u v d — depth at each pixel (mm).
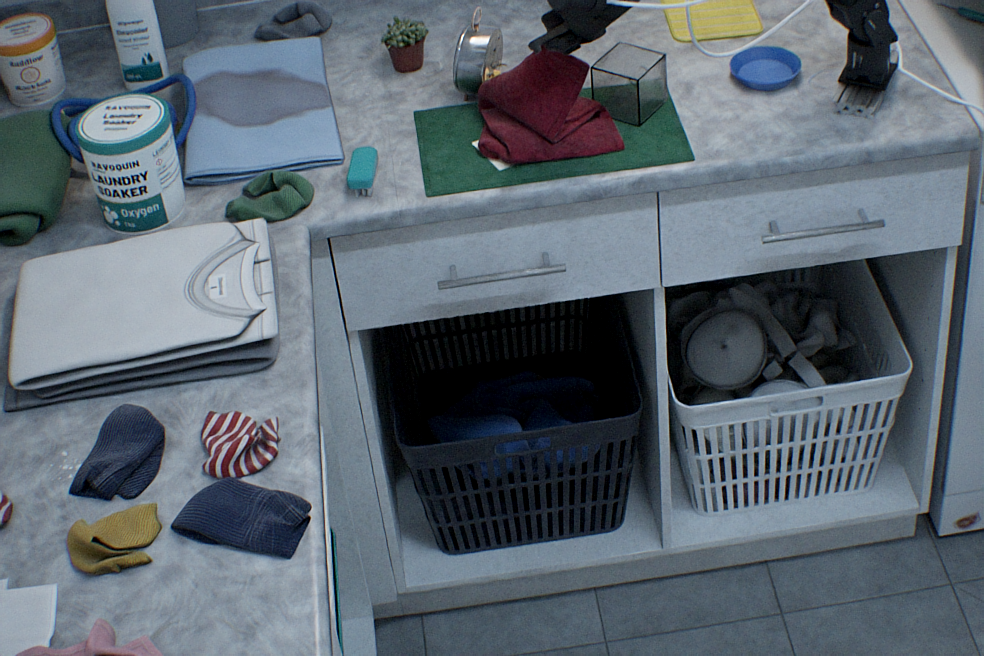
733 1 2560
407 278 2315
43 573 1757
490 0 2630
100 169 2155
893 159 2255
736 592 2828
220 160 2297
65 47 2648
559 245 2310
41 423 1945
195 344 1967
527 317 3085
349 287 2313
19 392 1977
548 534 2795
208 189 2290
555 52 2221
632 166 2239
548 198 2230
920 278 2585
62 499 1843
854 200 2320
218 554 1760
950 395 2680
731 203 2299
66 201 2302
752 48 2414
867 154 2245
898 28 2467
